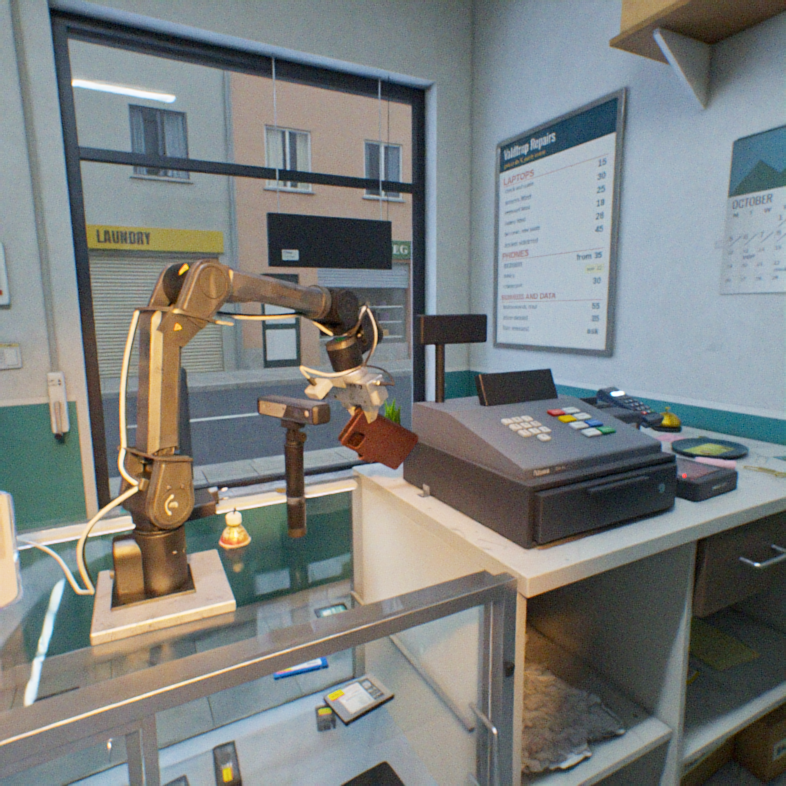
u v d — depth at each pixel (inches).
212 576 28.01
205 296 25.89
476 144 95.57
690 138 61.07
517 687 30.38
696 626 56.26
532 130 82.29
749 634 55.45
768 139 53.99
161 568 25.76
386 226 93.02
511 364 91.84
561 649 48.42
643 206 66.99
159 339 25.00
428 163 96.18
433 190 95.42
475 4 92.88
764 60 54.02
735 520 37.50
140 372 25.64
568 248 78.04
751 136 55.33
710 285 60.28
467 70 94.56
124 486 26.29
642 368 68.92
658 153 64.66
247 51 80.48
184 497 25.85
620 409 49.54
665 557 38.56
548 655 47.61
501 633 29.41
